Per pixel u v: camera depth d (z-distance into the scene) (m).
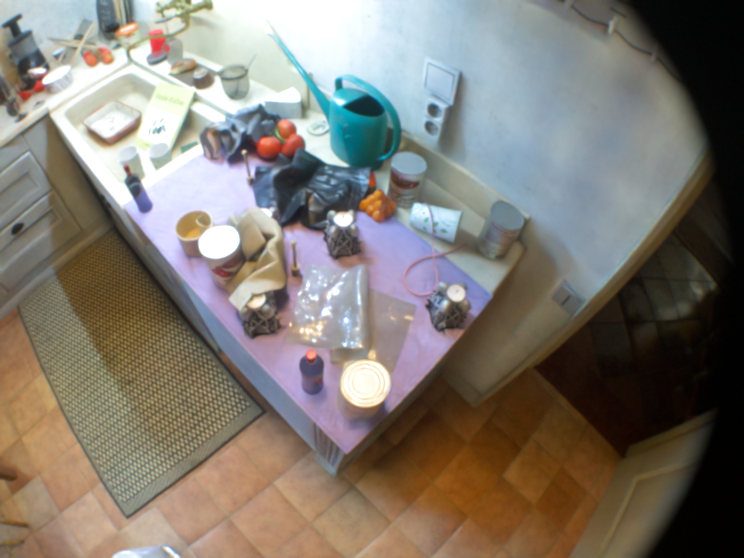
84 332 1.850
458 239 0.864
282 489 1.433
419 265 0.836
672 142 0.380
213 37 1.242
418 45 0.719
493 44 0.577
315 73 1.048
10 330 1.901
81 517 1.388
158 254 1.261
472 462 1.400
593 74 0.446
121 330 1.839
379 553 1.262
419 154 0.930
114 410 1.637
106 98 1.520
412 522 1.311
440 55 0.695
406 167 0.838
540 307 0.914
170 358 1.748
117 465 1.507
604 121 0.486
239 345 1.075
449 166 0.874
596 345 1.565
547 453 1.359
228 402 1.627
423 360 0.730
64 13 1.590
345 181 0.946
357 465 1.456
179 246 0.917
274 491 1.431
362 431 0.675
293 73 1.076
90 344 1.813
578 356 1.557
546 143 0.630
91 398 1.671
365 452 1.480
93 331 1.849
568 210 0.678
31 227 1.781
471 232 0.871
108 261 2.062
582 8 0.372
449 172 0.887
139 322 1.854
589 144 0.544
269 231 0.796
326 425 0.687
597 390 1.452
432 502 1.342
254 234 0.799
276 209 0.838
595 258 0.677
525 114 0.629
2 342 1.866
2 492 1.432
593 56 0.423
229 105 1.180
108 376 1.722
